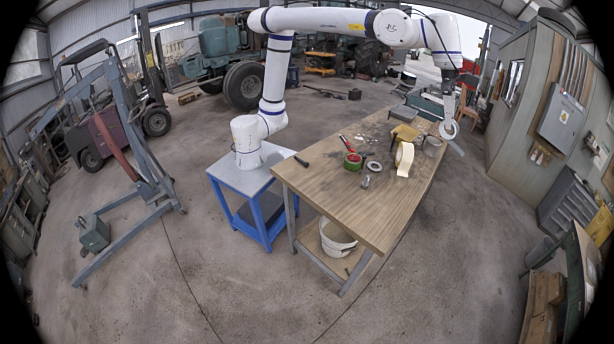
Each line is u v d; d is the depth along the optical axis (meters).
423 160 0.921
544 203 1.249
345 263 1.130
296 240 1.271
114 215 1.497
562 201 0.836
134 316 0.782
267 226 1.382
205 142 2.674
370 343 0.853
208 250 1.377
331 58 6.778
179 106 4.129
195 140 2.733
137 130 1.305
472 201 1.751
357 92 3.963
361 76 5.819
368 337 0.889
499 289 0.894
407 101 1.529
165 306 0.938
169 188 1.644
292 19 0.510
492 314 0.749
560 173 0.987
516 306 0.683
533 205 1.498
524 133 1.416
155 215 1.409
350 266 1.112
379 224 0.627
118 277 0.985
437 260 1.274
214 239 1.465
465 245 1.334
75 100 3.153
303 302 1.109
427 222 1.590
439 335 0.788
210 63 3.064
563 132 0.783
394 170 0.854
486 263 1.136
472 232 1.430
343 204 0.701
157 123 2.755
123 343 0.556
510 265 1.026
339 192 0.748
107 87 4.141
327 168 0.861
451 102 0.464
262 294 1.142
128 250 1.222
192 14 4.933
